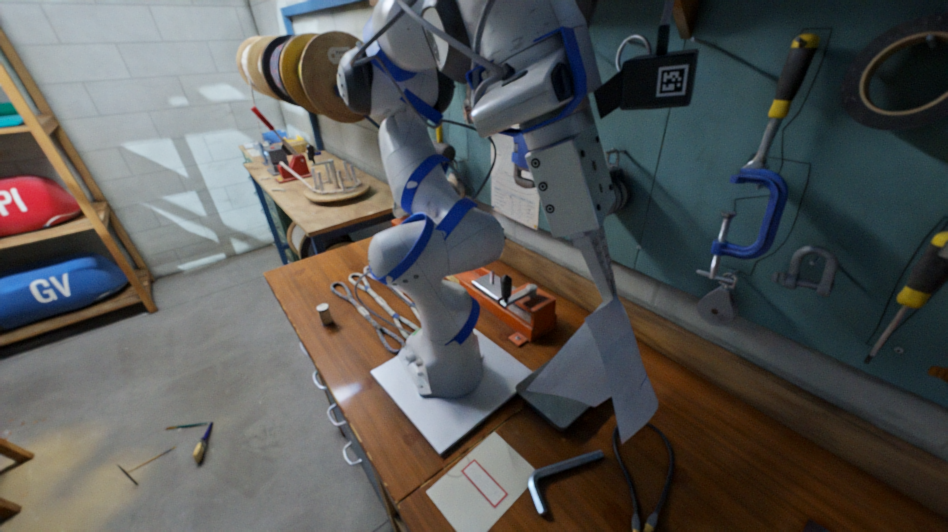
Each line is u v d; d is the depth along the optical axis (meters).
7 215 2.051
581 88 0.274
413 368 0.874
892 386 0.607
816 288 0.579
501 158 1.102
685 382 0.844
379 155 1.863
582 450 0.713
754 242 0.659
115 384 2.067
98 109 2.427
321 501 1.512
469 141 1.195
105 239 2.299
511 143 1.046
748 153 0.618
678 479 0.662
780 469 0.673
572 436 0.739
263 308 2.623
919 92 0.457
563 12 0.269
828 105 0.524
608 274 0.378
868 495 0.632
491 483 0.663
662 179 0.747
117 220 2.667
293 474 1.609
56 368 2.182
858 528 0.591
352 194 1.675
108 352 2.285
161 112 2.622
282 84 1.493
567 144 0.296
